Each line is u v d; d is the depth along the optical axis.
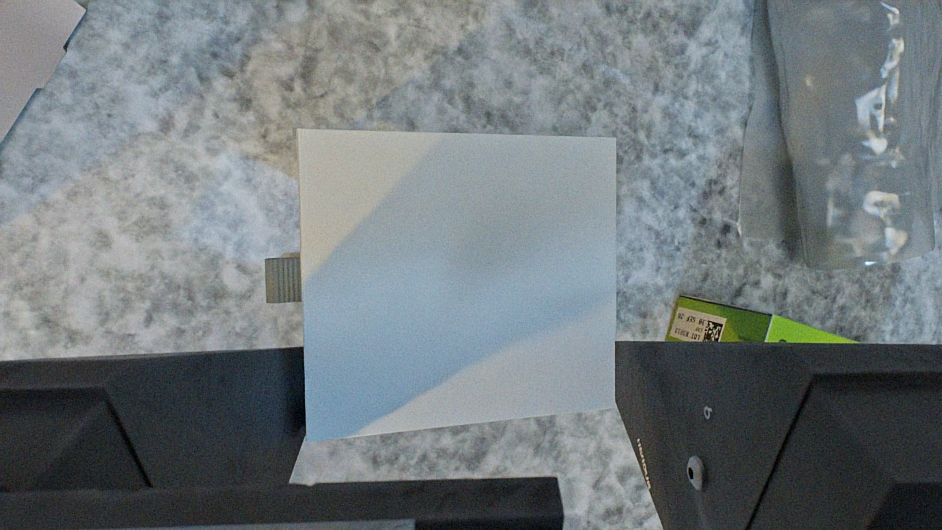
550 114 0.178
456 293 0.134
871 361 0.065
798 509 0.067
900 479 0.052
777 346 0.071
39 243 0.143
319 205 0.125
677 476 0.104
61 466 0.055
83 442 0.058
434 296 0.133
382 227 0.129
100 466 0.061
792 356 0.067
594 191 0.143
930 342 0.225
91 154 0.145
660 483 0.113
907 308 0.221
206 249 0.154
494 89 0.173
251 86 0.155
